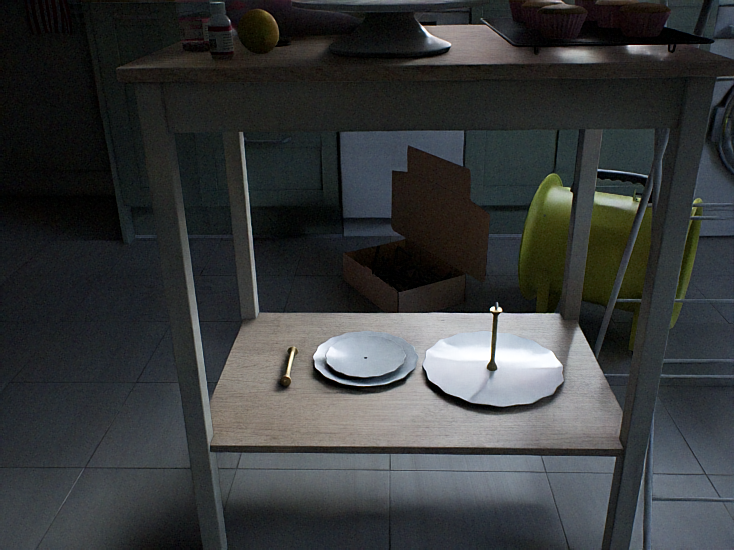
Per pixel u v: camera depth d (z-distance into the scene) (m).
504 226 2.704
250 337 1.513
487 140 2.511
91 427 1.660
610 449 1.158
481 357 1.416
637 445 1.145
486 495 1.431
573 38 0.959
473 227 2.090
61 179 3.235
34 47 3.010
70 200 3.212
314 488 1.458
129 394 1.782
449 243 2.220
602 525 1.354
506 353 1.428
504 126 0.946
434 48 0.971
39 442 1.613
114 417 1.695
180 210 1.019
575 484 1.457
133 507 1.417
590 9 1.167
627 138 2.491
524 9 1.069
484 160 2.541
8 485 1.484
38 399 1.769
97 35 2.400
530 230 1.930
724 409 1.687
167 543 1.329
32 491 1.466
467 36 1.182
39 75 3.058
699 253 2.544
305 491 1.450
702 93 0.912
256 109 0.948
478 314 1.592
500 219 2.693
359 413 1.257
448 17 2.322
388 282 2.358
